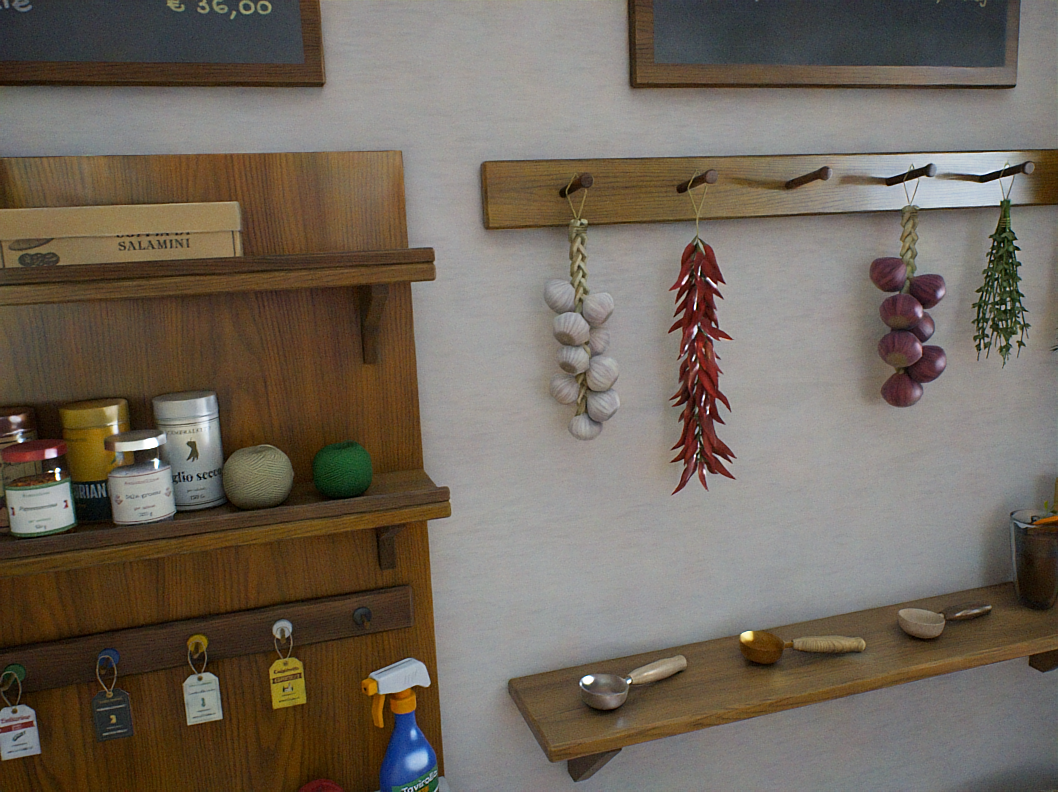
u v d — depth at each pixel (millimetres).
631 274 1297
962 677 1612
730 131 1309
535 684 1313
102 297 917
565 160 1218
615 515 1351
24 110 1038
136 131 1076
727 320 1356
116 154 1074
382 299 1047
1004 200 1383
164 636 1142
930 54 1364
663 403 1346
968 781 1656
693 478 1381
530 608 1333
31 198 1035
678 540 1390
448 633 1299
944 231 1449
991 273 1397
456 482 1267
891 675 1302
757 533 1432
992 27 1389
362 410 1189
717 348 1358
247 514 996
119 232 933
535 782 1381
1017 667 1648
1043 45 1450
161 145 1087
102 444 1030
